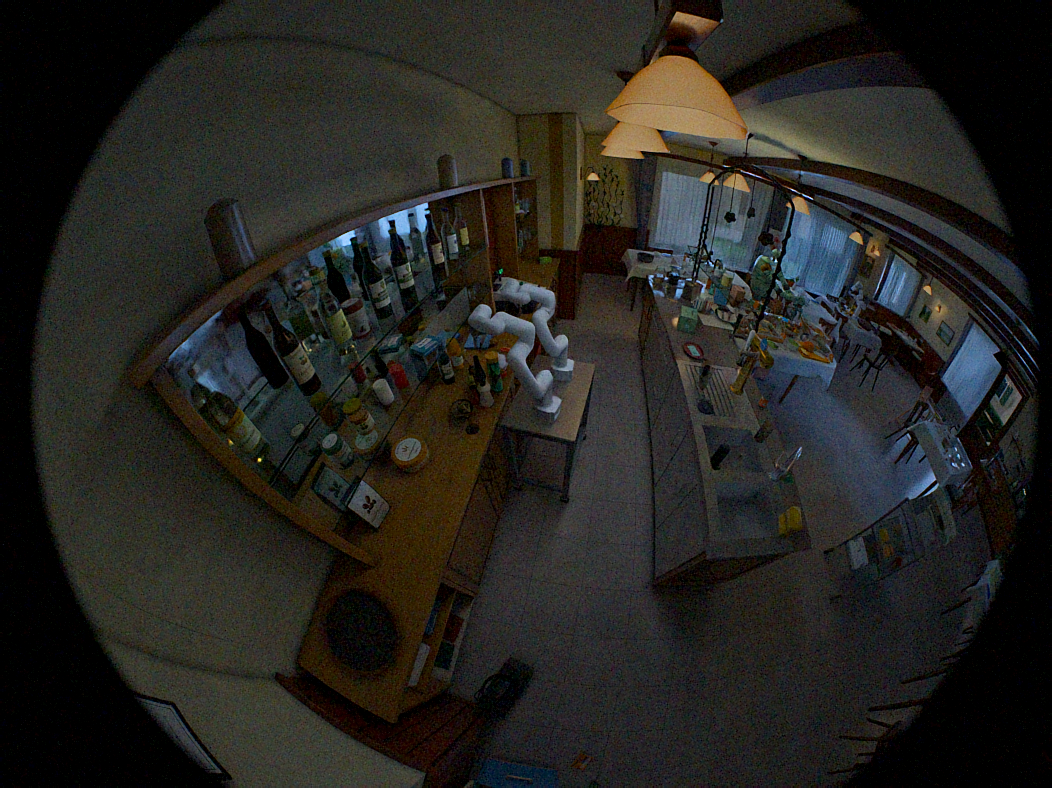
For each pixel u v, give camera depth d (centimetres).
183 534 27.2
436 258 121.7
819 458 195.9
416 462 115.5
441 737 48.7
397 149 88.2
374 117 67.0
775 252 225.0
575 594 149.4
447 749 40.8
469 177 159.7
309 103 38.2
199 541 31.7
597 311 403.6
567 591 151.2
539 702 97.4
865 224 244.5
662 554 141.1
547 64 85.8
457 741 48.4
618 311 403.5
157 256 18.1
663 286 258.6
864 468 172.1
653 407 227.5
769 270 231.4
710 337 191.9
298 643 54.4
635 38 48.6
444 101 102.5
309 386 64.4
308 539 74.2
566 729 82.3
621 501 196.0
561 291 360.0
